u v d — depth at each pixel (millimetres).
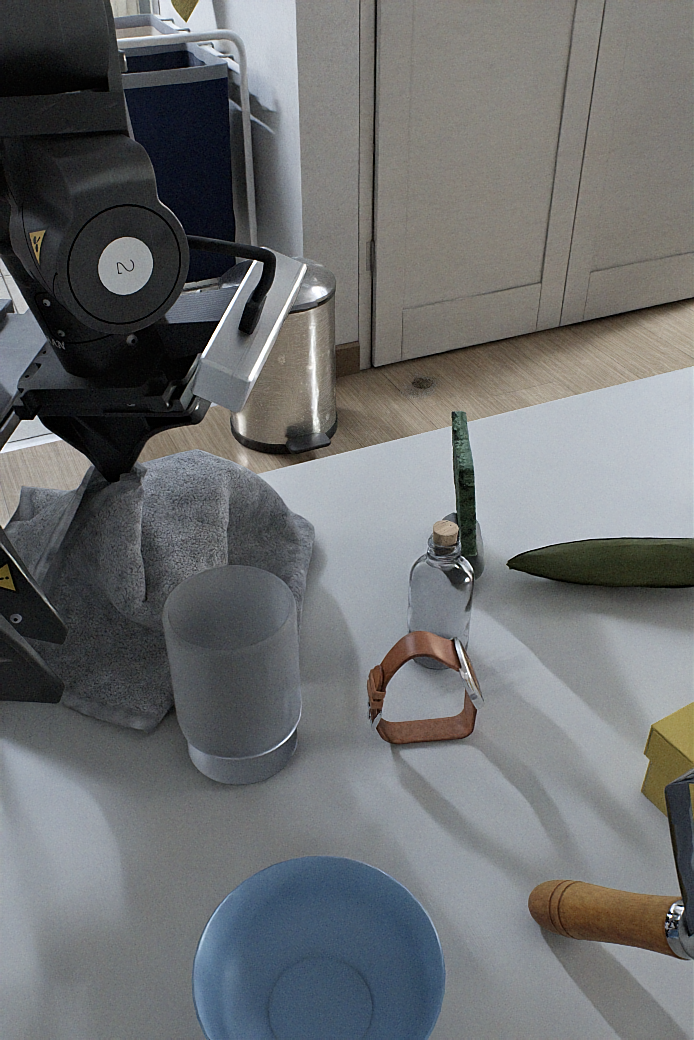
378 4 1984
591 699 597
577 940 472
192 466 615
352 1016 440
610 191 2480
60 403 494
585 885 447
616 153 2423
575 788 544
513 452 820
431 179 2252
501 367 2495
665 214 2596
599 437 838
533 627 649
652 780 529
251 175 2273
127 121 389
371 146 2159
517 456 815
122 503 574
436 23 2052
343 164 2158
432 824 526
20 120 382
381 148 2150
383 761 560
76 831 524
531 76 2210
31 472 2124
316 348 2052
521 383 2427
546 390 2398
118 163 367
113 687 593
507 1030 438
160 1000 450
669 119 2431
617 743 569
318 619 656
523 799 538
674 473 793
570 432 844
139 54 2359
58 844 517
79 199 362
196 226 2331
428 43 2069
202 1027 401
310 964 459
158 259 393
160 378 472
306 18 1952
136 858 510
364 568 699
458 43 2096
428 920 438
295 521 716
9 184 392
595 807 534
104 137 382
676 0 2254
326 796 541
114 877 501
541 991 452
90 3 391
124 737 575
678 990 452
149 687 586
